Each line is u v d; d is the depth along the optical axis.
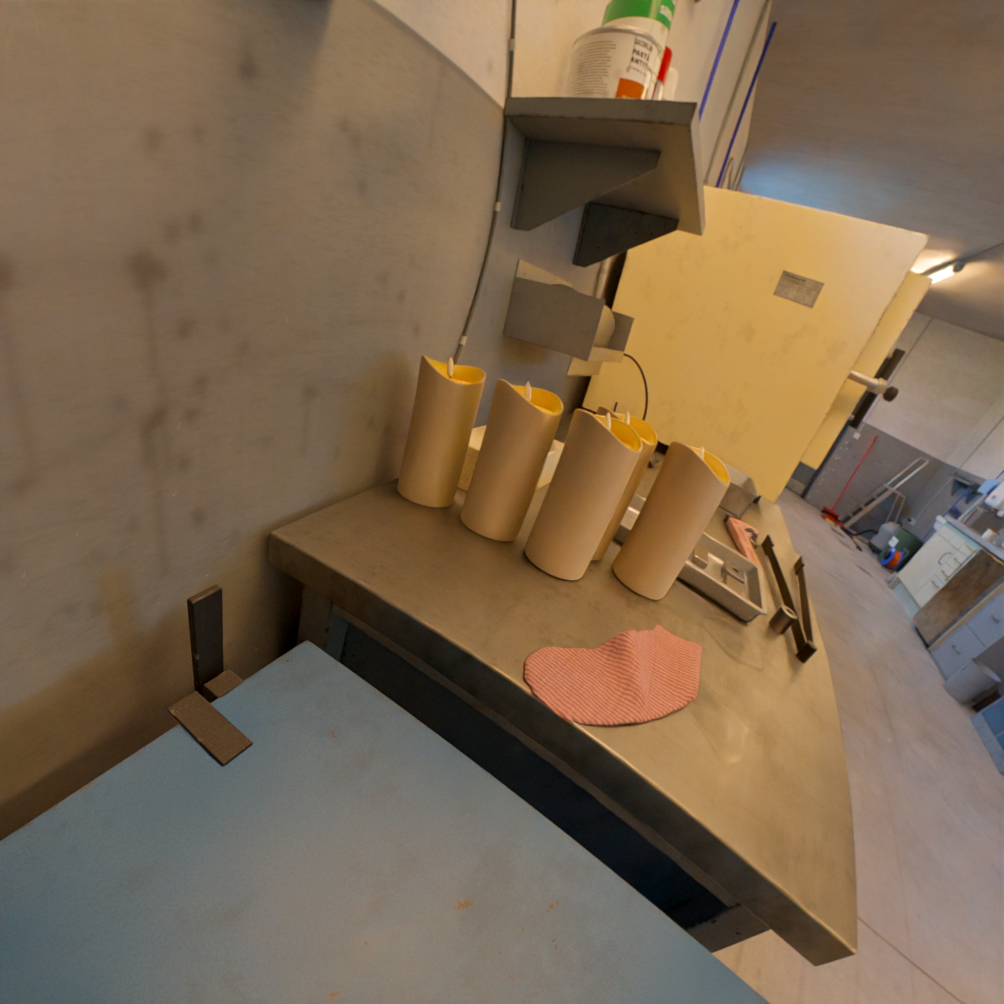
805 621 0.414
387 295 0.406
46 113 0.151
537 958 0.243
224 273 0.291
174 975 0.248
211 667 0.409
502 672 0.355
